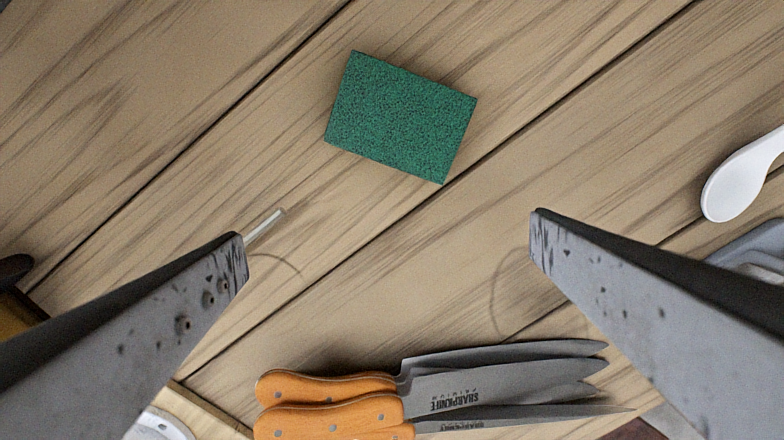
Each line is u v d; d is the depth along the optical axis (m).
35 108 0.298
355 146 0.271
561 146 0.303
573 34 0.279
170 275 0.070
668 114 0.295
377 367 0.364
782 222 0.307
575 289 0.075
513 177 0.310
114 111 0.298
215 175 0.312
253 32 0.281
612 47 0.282
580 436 0.385
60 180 0.315
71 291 0.344
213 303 0.078
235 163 0.309
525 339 0.353
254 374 0.368
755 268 0.289
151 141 0.305
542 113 0.302
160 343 0.062
